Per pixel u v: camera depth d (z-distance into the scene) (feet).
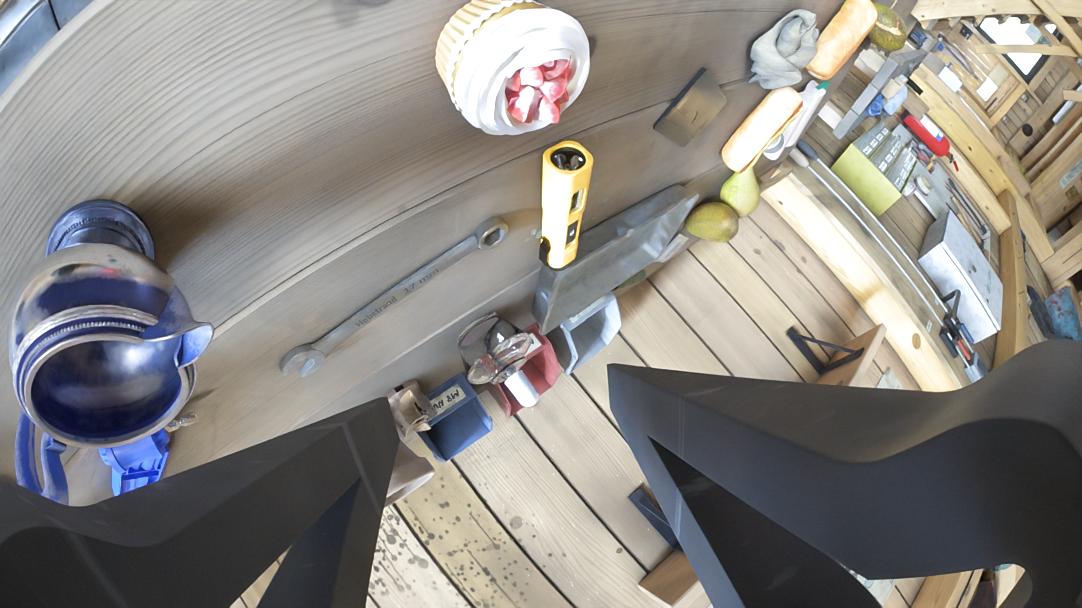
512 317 1.671
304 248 0.613
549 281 1.408
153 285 0.258
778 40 1.054
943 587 1.793
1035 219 5.362
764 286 3.166
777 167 3.096
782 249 3.402
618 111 0.942
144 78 0.209
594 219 1.417
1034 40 5.704
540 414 2.423
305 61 0.366
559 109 0.534
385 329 1.035
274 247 0.557
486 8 0.429
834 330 3.100
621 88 0.866
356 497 0.168
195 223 0.400
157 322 0.252
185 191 0.355
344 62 0.408
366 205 0.650
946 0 4.895
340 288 0.770
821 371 2.848
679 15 0.743
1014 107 8.650
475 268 1.123
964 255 3.444
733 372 2.757
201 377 0.603
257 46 0.302
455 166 0.735
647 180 1.444
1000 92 8.950
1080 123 4.319
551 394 2.492
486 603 1.853
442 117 0.611
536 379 2.341
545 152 0.872
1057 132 6.189
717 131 1.495
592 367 2.615
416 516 2.023
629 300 2.884
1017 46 3.837
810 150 3.208
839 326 3.131
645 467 0.208
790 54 1.052
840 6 1.163
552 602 1.912
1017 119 8.799
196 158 0.340
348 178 0.573
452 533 2.017
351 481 0.168
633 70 0.832
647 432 0.199
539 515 2.147
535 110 0.529
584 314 1.998
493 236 1.029
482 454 2.259
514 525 2.097
